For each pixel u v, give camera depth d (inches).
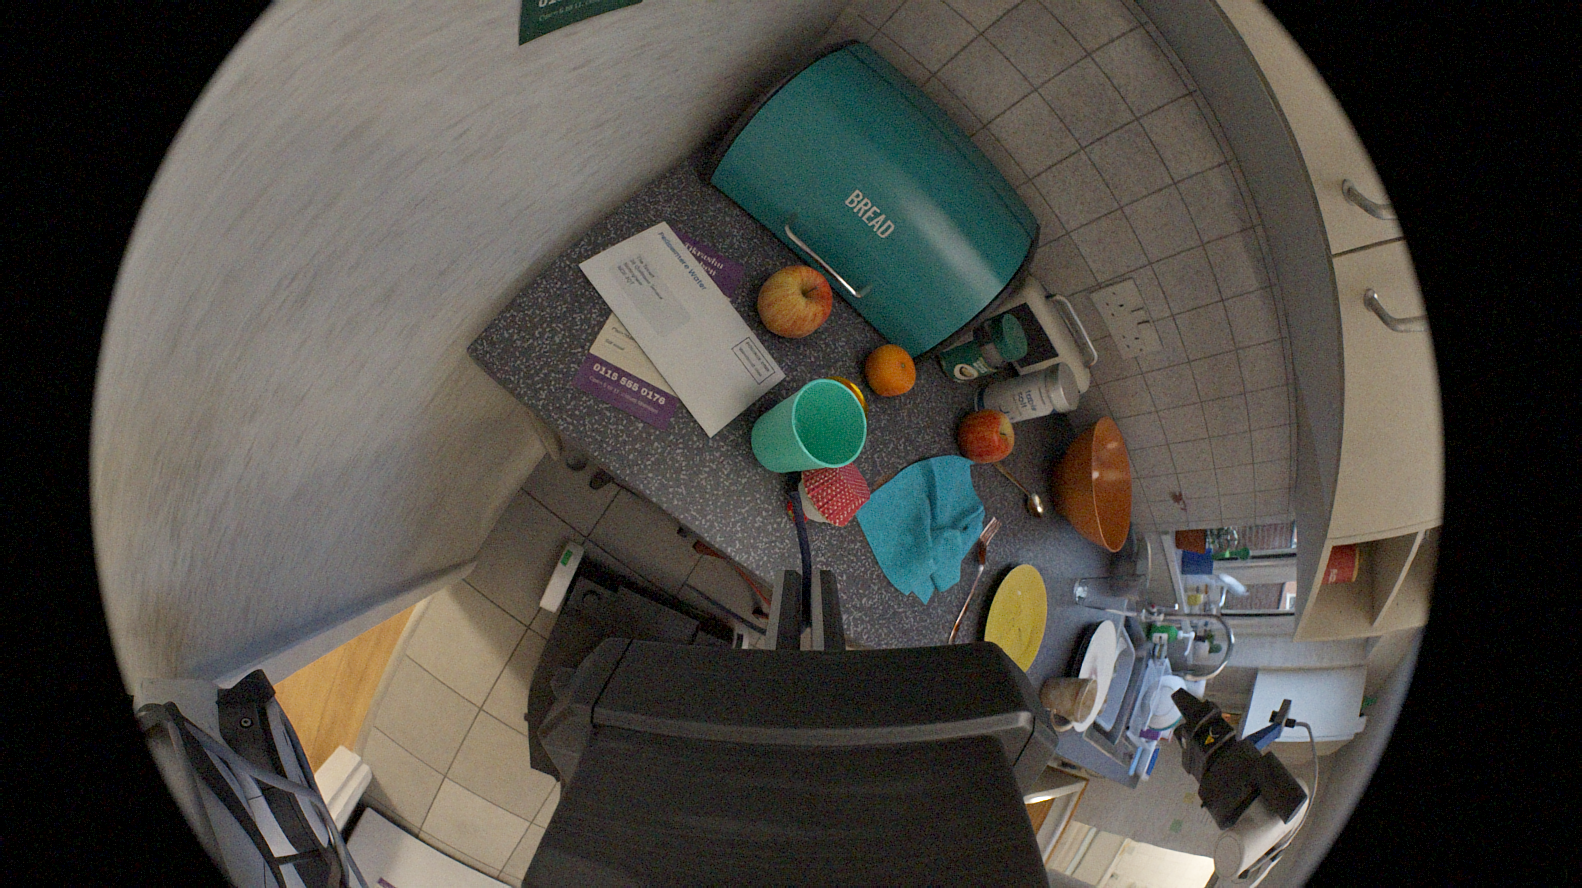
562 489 45.03
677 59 9.65
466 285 10.61
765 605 54.25
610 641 3.48
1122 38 6.45
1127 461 25.39
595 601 36.44
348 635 12.83
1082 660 26.76
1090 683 22.57
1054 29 8.48
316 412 6.62
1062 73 10.37
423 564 23.03
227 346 2.67
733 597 52.50
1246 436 16.75
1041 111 12.93
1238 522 21.53
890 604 18.71
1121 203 14.04
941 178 14.53
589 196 13.54
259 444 4.66
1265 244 8.21
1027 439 25.41
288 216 2.79
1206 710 9.38
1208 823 31.68
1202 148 7.90
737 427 16.35
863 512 18.38
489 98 5.42
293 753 2.86
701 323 15.94
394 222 5.80
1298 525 13.28
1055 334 20.71
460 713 35.74
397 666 33.03
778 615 4.65
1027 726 2.36
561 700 3.07
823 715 2.67
